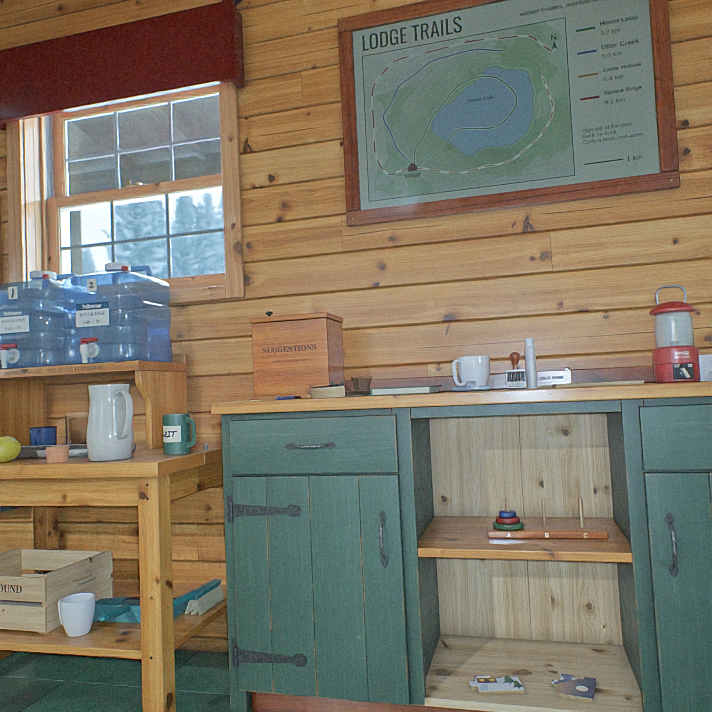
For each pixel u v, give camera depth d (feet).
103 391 5.462
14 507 7.599
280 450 5.493
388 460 5.239
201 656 7.016
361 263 6.873
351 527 5.298
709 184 6.006
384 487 5.238
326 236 6.993
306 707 5.525
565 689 5.126
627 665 5.574
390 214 6.735
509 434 6.352
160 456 5.656
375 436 5.276
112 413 5.466
